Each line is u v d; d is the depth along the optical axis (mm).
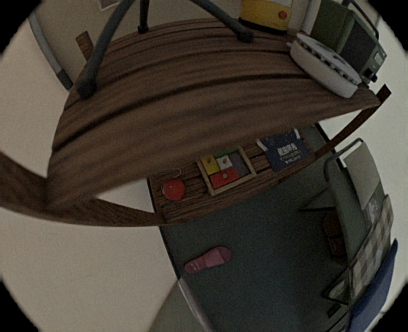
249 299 586
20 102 69
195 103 76
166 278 489
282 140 459
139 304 234
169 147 65
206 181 397
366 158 400
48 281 61
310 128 1031
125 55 113
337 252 542
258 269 662
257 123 71
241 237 741
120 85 88
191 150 65
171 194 345
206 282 643
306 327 390
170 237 747
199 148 65
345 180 443
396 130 247
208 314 552
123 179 63
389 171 364
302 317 455
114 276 222
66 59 154
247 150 447
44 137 146
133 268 314
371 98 111
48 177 60
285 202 808
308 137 993
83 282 130
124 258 300
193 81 84
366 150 429
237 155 435
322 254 650
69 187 58
